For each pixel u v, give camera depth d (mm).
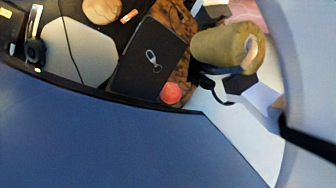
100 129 110
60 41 176
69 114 93
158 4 271
